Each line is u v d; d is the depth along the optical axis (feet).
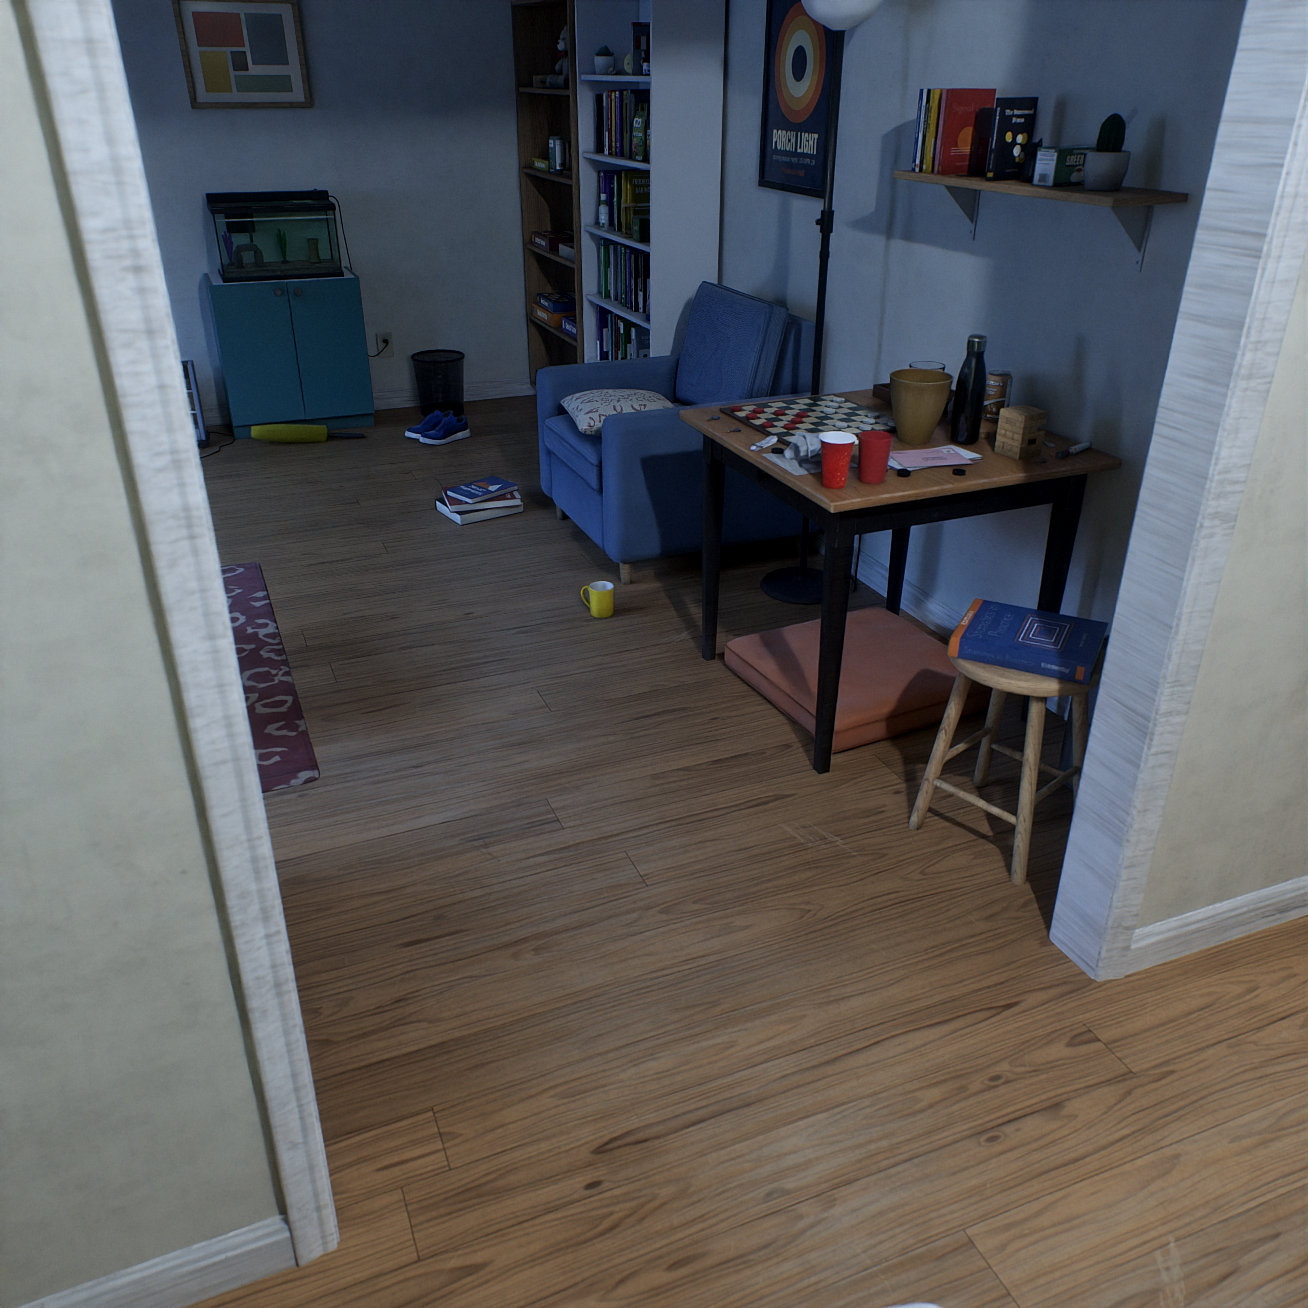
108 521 3.756
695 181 13.965
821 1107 6.238
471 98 17.645
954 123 9.323
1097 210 8.709
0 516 3.628
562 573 12.843
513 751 9.477
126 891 4.336
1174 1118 6.196
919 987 7.049
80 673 3.928
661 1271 5.400
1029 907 7.724
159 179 16.518
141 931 4.431
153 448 3.672
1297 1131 6.135
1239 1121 6.185
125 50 15.756
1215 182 5.345
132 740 4.097
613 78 14.388
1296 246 5.178
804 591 12.188
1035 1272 5.410
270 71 16.451
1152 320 8.402
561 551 13.433
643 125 14.037
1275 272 5.215
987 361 10.152
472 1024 6.773
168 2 15.720
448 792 8.939
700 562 13.134
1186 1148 6.029
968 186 9.020
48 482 3.639
